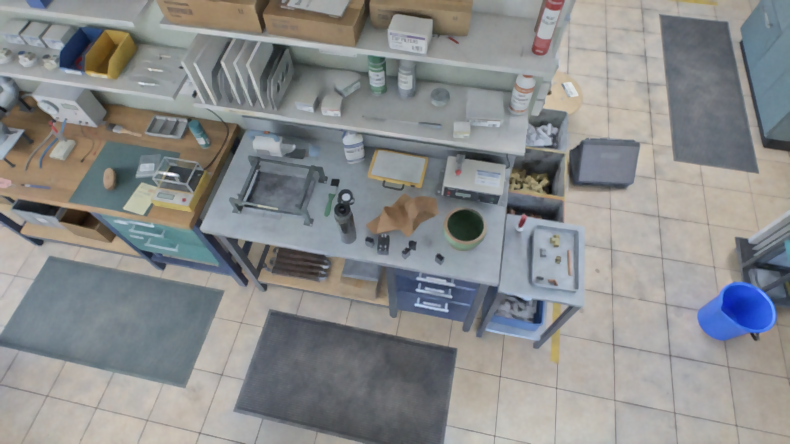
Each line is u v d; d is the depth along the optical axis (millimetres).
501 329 2454
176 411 2446
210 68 1671
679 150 3191
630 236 2882
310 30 1407
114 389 2509
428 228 1981
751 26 3447
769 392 2417
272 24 1423
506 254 2032
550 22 1276
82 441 2386
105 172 2106
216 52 1692
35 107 2370
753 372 2467
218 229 2005
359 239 1963
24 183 2140
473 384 2474
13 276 2856
